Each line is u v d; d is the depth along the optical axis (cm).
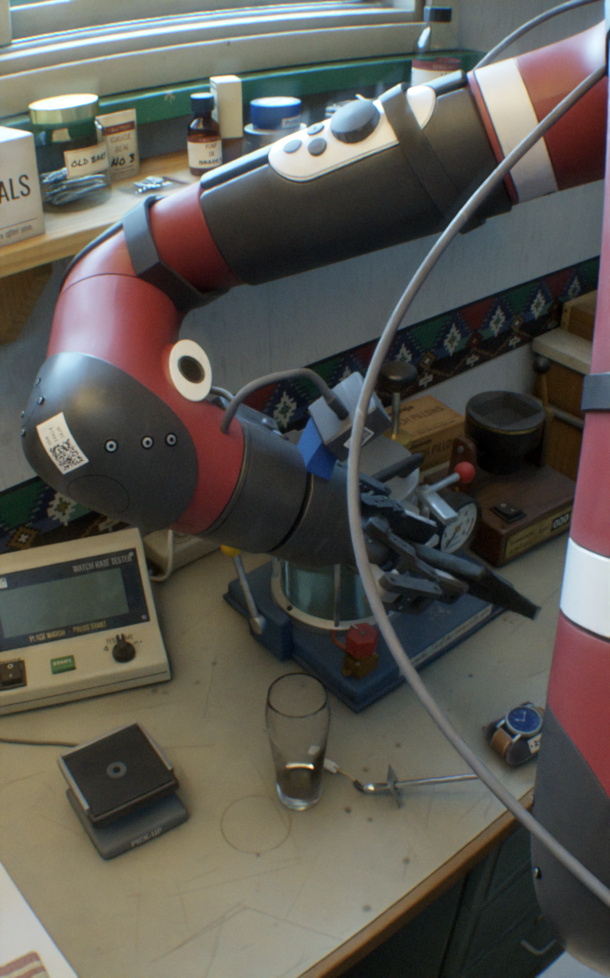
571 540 35.8
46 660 89.4
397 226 51.4
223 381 110.8
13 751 84.3
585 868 32.6
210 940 68.0
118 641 89.1
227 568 107.9
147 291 54.4
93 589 91.7
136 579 92.9
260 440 55.5
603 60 42.9
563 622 35.3
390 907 70.8
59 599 90.8
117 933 68.2
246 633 98.6
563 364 149.6
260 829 77.4
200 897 71.5
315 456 56.7
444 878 72.9
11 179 63.9
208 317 104.5
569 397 153.9
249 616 95.8
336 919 69.7
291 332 114.6
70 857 74.4
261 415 61.3
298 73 90.7
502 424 108.4
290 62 93.1
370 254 117.6
